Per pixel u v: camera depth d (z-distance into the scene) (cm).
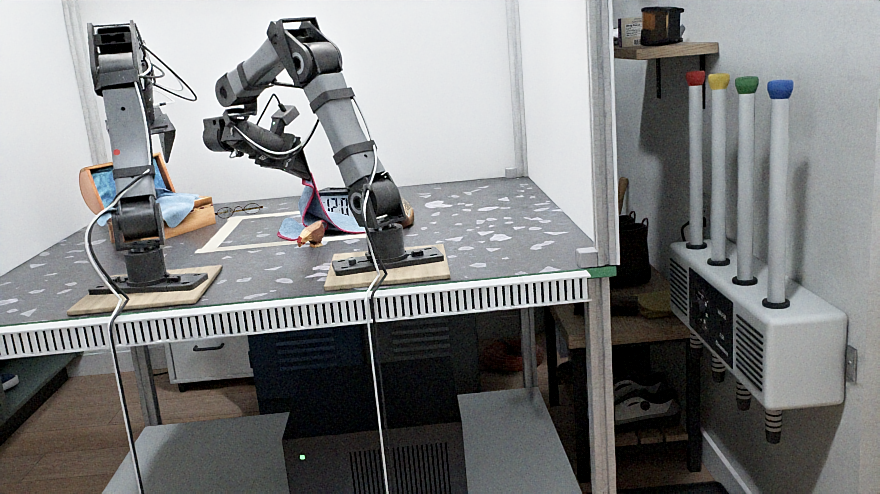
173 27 209.5
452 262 143.2
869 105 131.5
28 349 127.8
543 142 192.3
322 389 191.0
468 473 191.6
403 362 202.9
